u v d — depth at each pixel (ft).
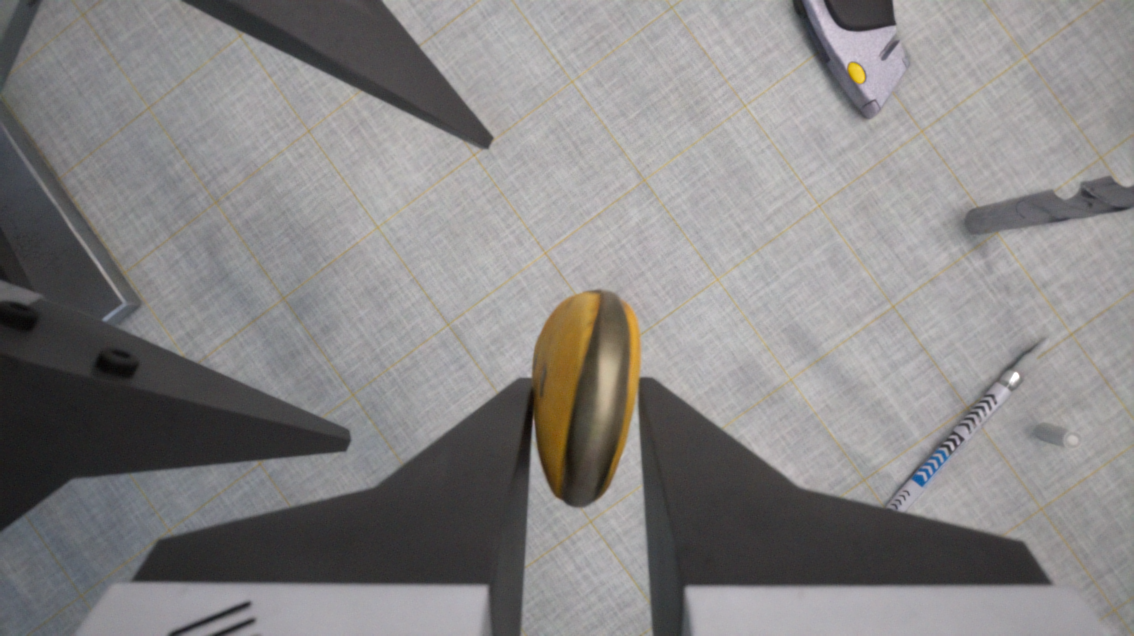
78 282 1.459
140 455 0.404
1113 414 1.403
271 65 1.489
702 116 1.441
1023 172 1.407
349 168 1.483
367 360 1.486
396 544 0.265
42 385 0.369
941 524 0.274
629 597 1.463
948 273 1.418
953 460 1.396
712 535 0.268
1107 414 1.404
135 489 1.519
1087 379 1.405
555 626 1.472
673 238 1.447
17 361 0.361
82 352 0.406
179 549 0.264
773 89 1.432
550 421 0.348
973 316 1.416
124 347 0.443
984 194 1.412
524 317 1.467
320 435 0.459
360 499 0.297
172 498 1.514
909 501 1.393
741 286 1.441
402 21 1.472
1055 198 1.119
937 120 1.415
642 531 1.459
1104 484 1.406
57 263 1.461
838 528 0.272
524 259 1.465
